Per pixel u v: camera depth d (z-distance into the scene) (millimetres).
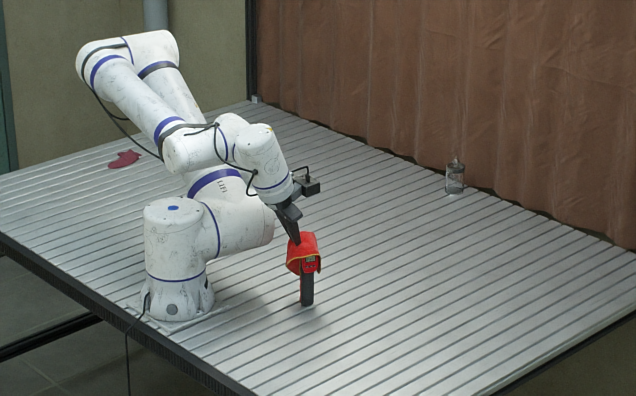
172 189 4095
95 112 5563
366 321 3355
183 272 3282
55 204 3980
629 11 3543
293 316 3384
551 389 4242
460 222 3903
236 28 4922
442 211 3973
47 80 5336
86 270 3590
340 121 4541
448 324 3347
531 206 3991
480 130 4060
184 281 3294
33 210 3939
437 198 4062
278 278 3563
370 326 3332
